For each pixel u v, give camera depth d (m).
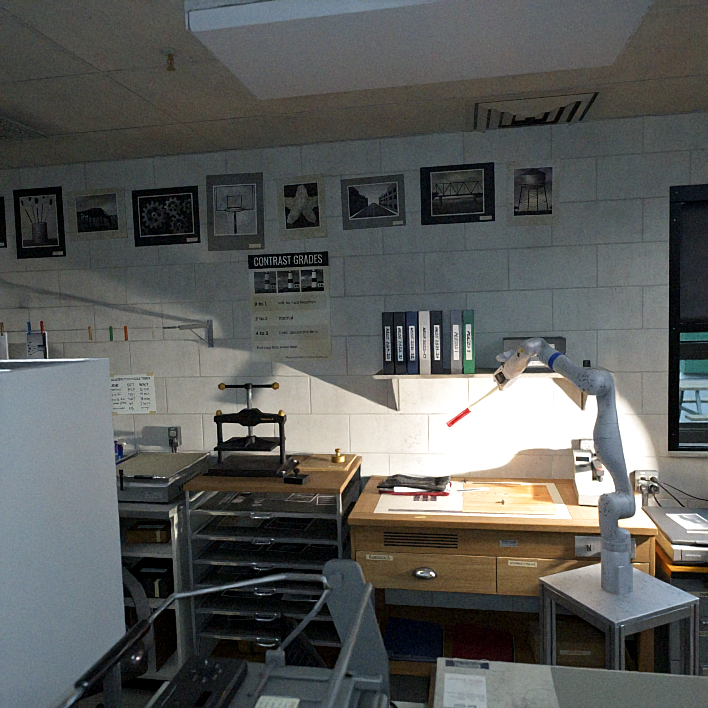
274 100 2.466
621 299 2.910
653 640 2.376
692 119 2.795
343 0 1.572
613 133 2.860
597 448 2.104
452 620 3.017
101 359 1.604
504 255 2.991
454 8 1.584
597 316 2.935
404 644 2.743
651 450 2.938
